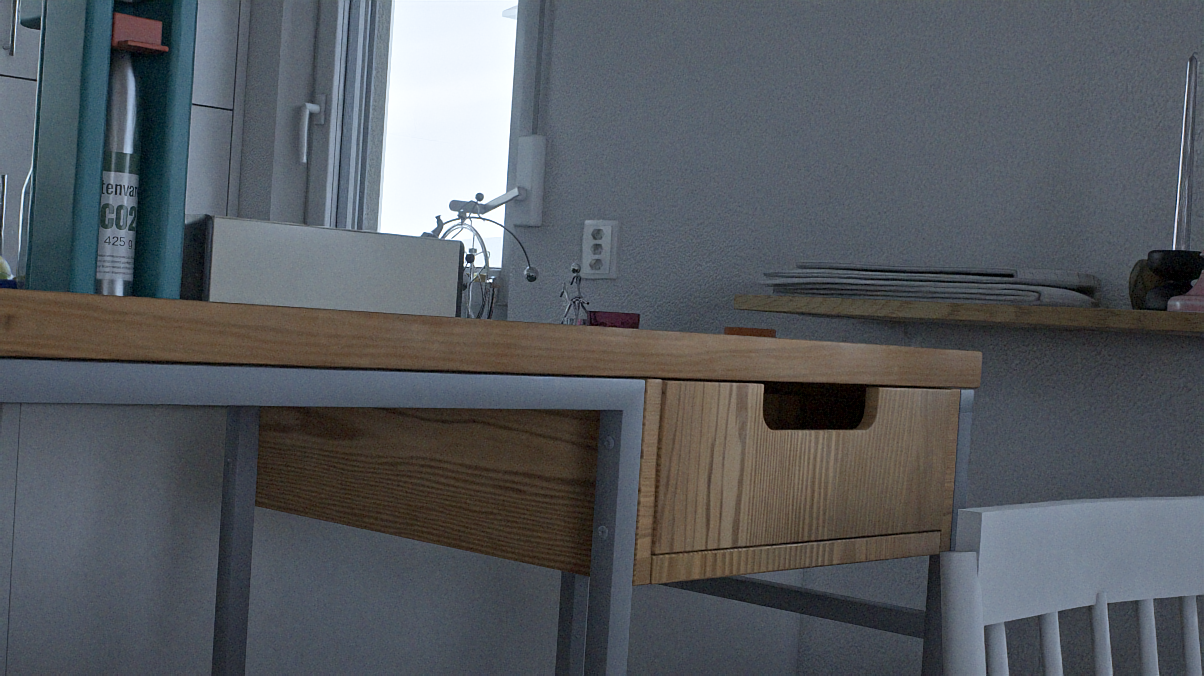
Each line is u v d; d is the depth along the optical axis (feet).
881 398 4.628
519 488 4.211
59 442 5.642
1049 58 7.508
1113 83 7.268
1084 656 7.260
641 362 3.910
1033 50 7.571
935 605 4.983
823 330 8.407
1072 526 3.879
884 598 8.062
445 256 6.959
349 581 6.502
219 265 6.222
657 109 9.342
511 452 4.236
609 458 3.894
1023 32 7.614
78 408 5.683
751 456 4.216
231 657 4.970
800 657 8.430
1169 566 4.174
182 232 6.019
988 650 3.687
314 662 6.407
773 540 4.302
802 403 5.171
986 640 3.693
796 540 4.374
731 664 8.088
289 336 3.176
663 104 9.309
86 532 5.726
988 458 7.663
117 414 5.785
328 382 3.247
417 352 3.410
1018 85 7.623
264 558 6.228
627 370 3.876
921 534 4.825
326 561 6.422
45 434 5.605
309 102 12.460
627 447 3.888
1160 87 7.103
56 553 5.654
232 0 12.472
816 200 8.473
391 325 3.356
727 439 4.142
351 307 6.645
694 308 9.071
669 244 9.231
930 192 7.960
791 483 4.345
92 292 5.774
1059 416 7.400
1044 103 7.519
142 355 2.947
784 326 8.596
